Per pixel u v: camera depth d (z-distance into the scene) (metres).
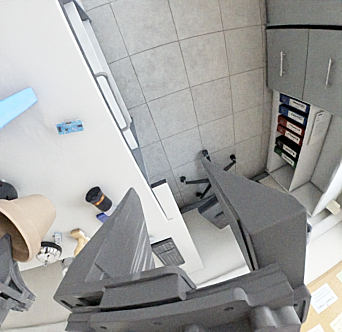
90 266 0.066
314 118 1.102
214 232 1.670
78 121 0.260
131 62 0.973
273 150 1.720
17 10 0.147
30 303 0.201
